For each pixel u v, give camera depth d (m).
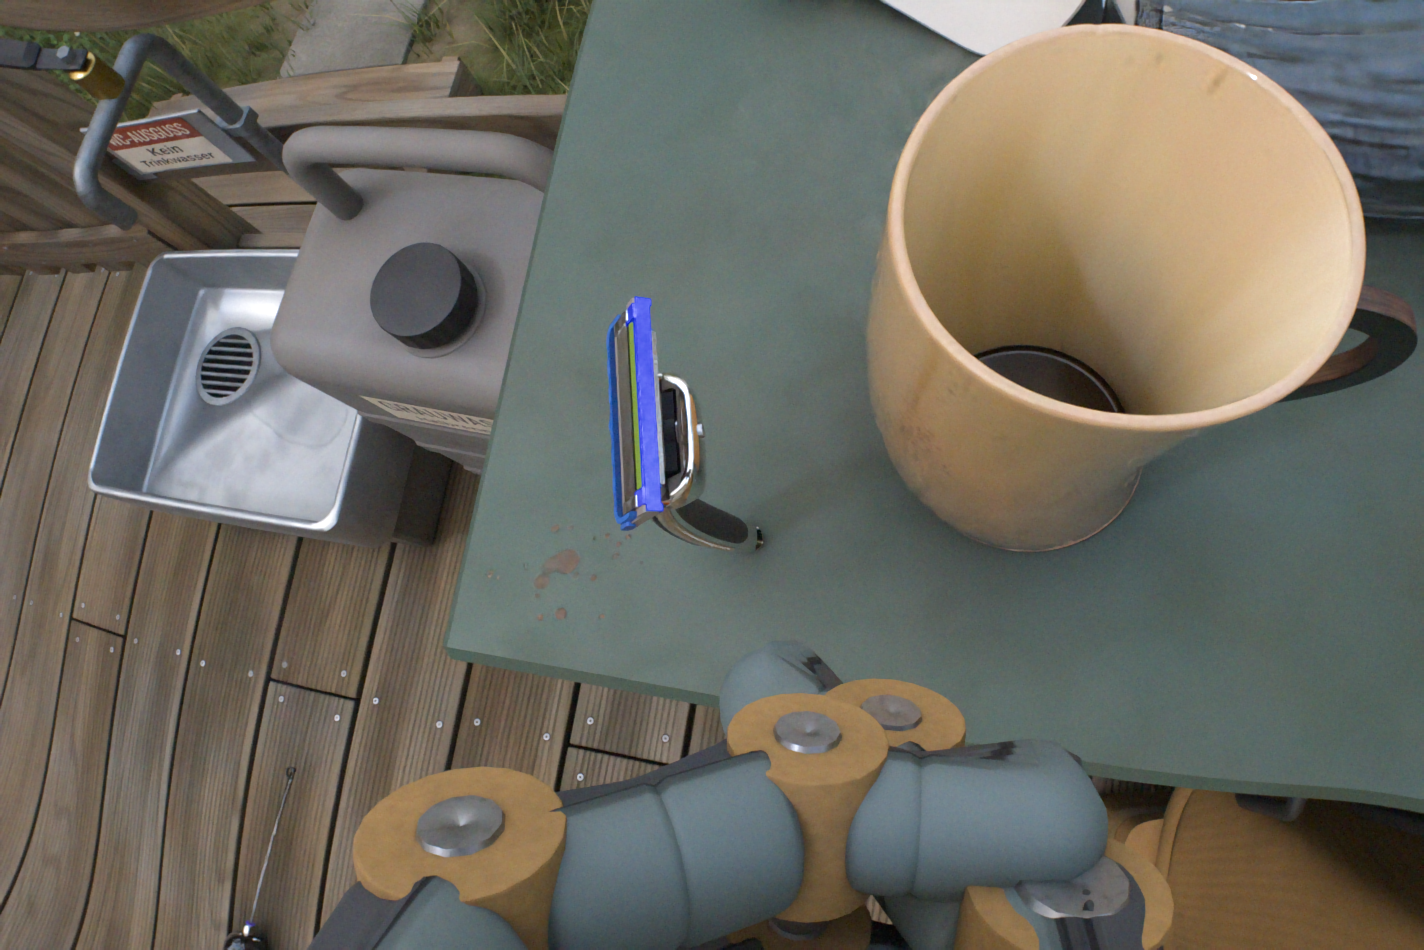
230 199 1.591
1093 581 0.258
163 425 1.120
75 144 0.888
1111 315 0.221
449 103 0.803
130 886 1.132
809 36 0.322
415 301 0.607
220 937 1.082
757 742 0.070
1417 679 0.228
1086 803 0.066
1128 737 0.246
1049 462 0.152
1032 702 0.255
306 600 1.160
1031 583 0.262
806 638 0.273
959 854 0.065
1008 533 0.224
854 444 0.284
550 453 0.307
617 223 0.322
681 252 0.314
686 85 0.329
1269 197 0.142
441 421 0.728
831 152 0.309
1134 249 0.191
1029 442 0.144
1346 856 0.461
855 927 0.076
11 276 1.486
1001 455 0.156
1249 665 0.243
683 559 0.288
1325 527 0.245
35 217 1.146
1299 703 0.236
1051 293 0.232
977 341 0.263
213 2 0.642
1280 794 0.235
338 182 0.647
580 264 0.322
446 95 1.733
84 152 0.607
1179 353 0.187
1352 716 0.231
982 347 0.267
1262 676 0.241
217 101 0.736
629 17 0.343
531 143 0.539
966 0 0.305
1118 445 0.136
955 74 0.306
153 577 1.231
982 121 0.162
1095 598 0.257
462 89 1.827
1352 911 0.418
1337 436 0.250
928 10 0.308
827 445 0.285
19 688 1.257
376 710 1.103
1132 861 0.067
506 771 0.066
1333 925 0.427
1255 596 0.247
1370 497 0.243
